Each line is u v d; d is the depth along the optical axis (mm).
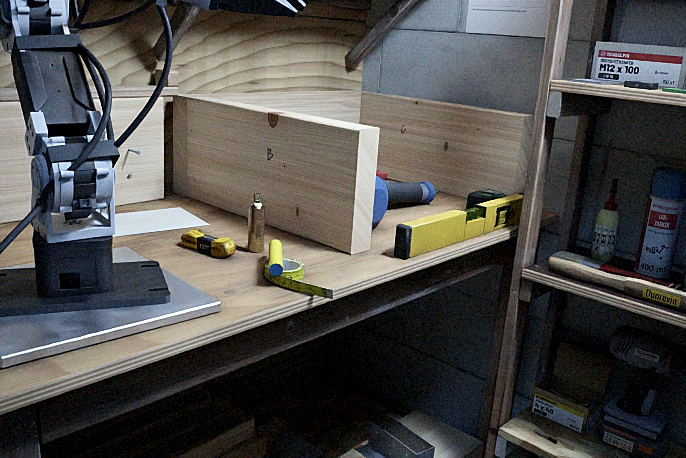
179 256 982
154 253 988
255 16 1416
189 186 1310
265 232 1127
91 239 754
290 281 883
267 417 1649
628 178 1299
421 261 1044
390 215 1288
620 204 1318
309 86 1582
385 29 1547
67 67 773
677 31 1168
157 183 1275
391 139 1591
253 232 1011
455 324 1645
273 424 1587
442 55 1540
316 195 1072
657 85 1075
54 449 1242
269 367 1718
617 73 1157
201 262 964
